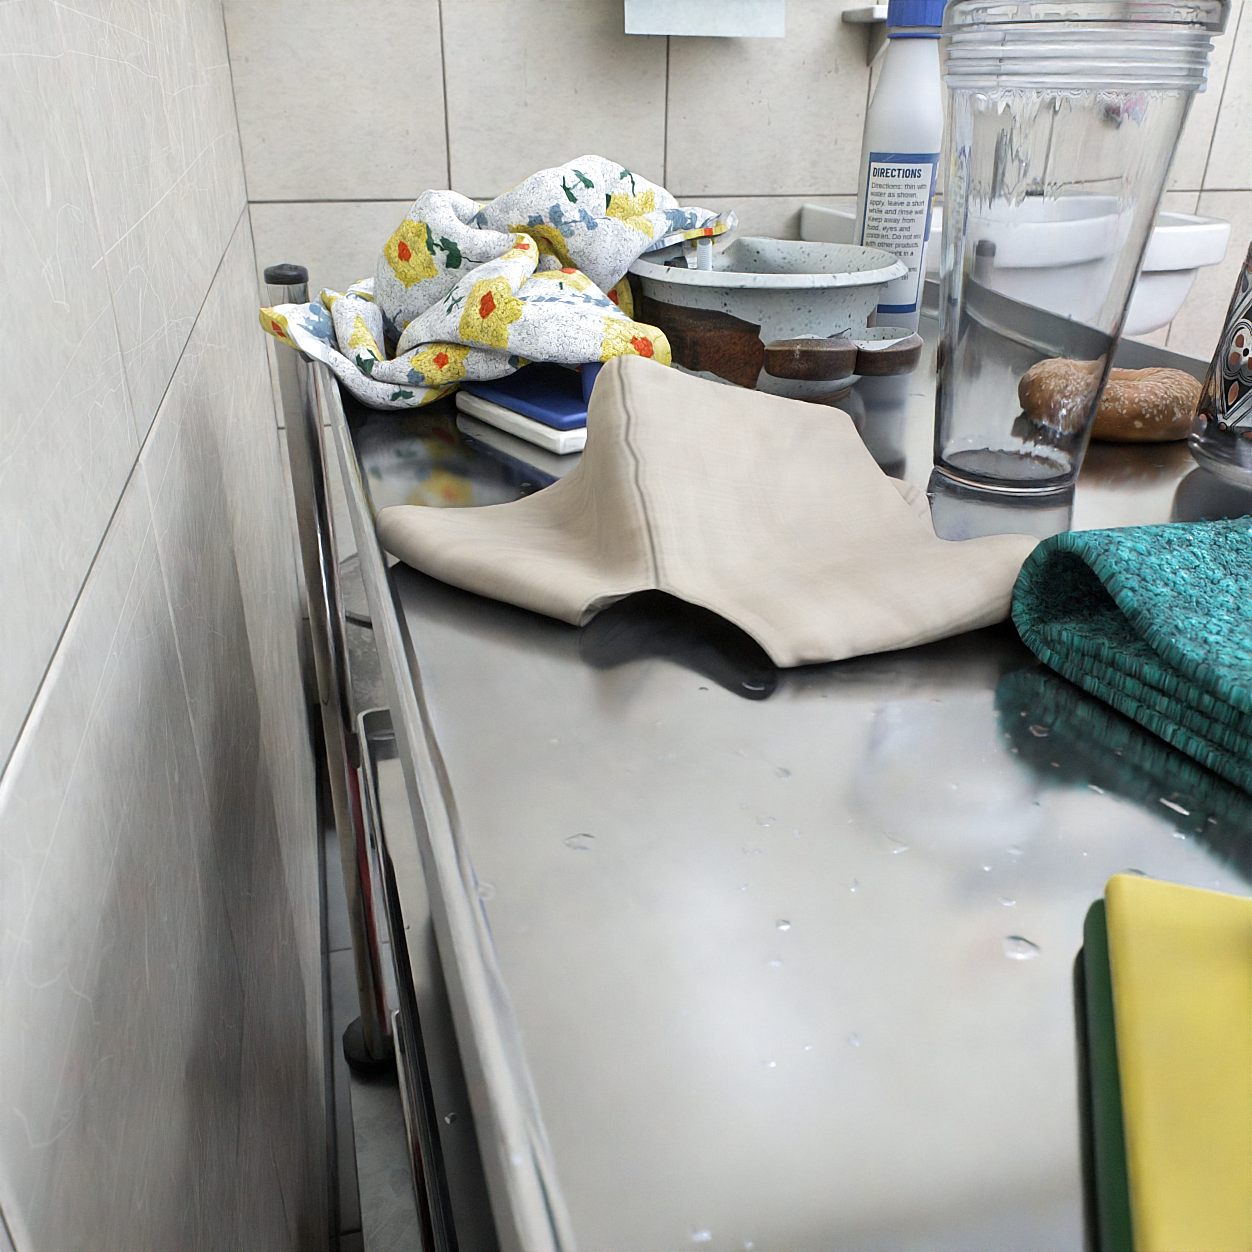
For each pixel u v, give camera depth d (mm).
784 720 292
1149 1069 166
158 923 384
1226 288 1879
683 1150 173
